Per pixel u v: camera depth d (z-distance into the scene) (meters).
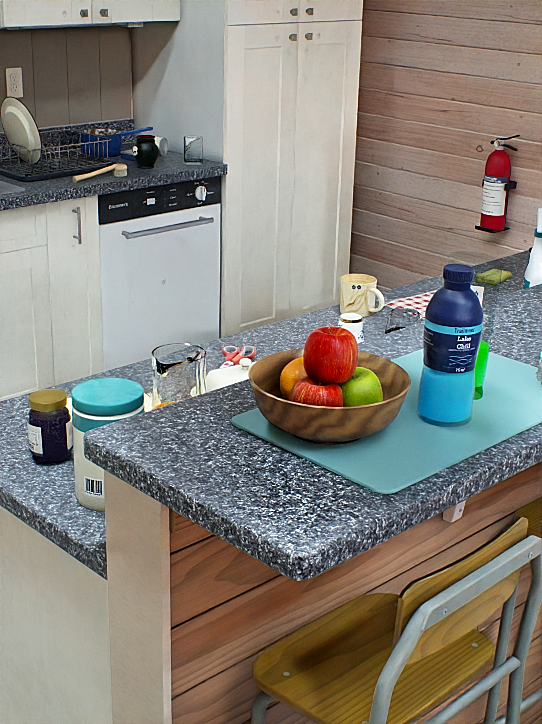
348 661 1.631
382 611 1.755
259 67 4.368
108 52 4.573
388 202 5.364
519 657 1.674
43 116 4.445
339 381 1.479
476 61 4.805
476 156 4.922
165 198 4.238
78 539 1.639
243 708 1.698
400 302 2.727
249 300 4.698
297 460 1.460
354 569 1.800
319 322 2.594
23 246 3.861
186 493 1.367
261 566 1.631
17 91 4.325
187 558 1.514
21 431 1.987
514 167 4.791
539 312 2.074
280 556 1.253
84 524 1.681
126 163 4.332
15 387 4.014
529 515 2.063
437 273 5.243
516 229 4.857
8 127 4.075
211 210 4.425
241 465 1.442
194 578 1.535
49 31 4.356
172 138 4.592
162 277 4.346
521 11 4.585
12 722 1.997
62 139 4.522
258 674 1.597
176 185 4.259
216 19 4.227
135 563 1.522
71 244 4.009
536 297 2.162
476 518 2.028
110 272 4.160
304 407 1.415
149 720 1.596
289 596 1.699
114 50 4.591
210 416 1.586
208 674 1.616
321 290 5.002
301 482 1.401
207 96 4.369
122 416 1.666
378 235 5.462
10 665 1.944
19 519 1.783
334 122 4.753
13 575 1.849
